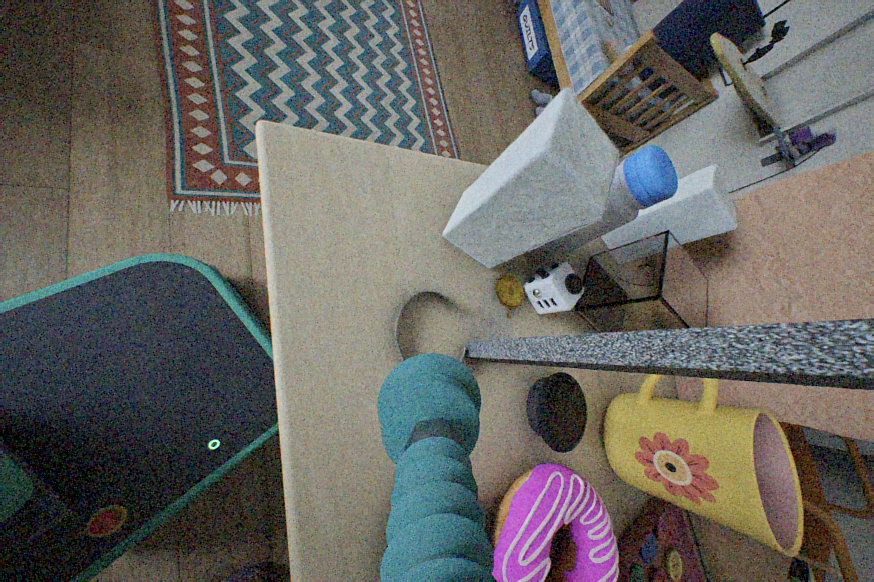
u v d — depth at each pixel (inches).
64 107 28.09
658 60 51.36
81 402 18.38
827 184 9.35
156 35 33.23
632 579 8.56
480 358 6.97
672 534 10.26
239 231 33.47
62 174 27.04
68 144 27.68
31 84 27.26
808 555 26.25
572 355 4.41
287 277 5.76
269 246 5.73
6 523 14.63
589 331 10.55
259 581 25.84
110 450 18.57
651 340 3.43
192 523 26.54
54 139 27.26
